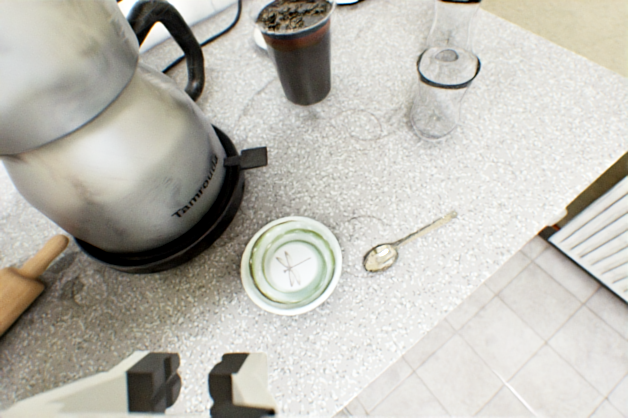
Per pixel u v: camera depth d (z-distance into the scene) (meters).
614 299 1.088
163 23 0.314
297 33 0.331
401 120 0.400
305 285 0.306
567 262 1.165
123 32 0.219
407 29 0.484
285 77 0.391
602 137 0.354
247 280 0.301
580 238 0.945
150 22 0.292
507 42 0.445
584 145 0.352
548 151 0.354
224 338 0.300
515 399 0.989
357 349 0.282
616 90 0.382
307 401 0.267
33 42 0.172
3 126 0.185
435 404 1.008
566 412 0.958
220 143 0.358
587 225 0.891
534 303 1.113
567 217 1.063
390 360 0.274
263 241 0.326
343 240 0.332
